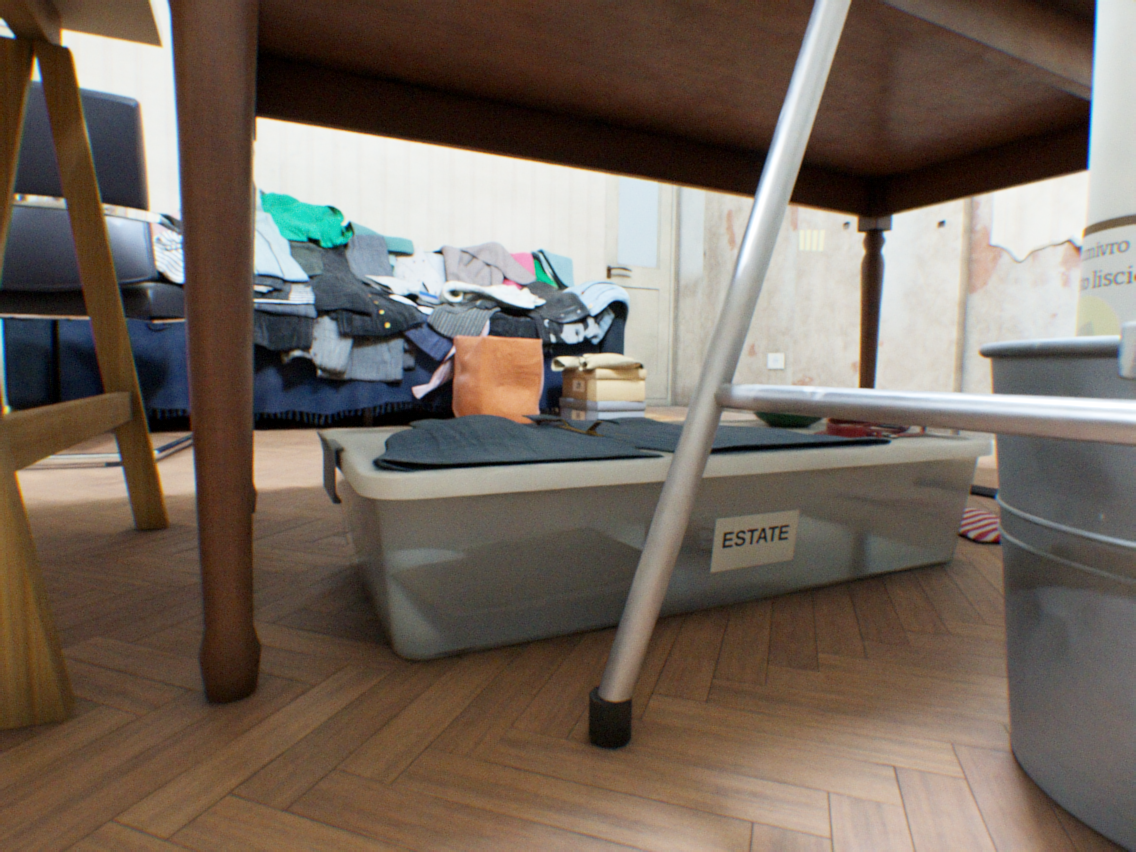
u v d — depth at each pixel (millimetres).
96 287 875
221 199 424
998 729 433
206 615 452
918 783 375
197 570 747
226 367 436
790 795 364
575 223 3805
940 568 798
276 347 2268
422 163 3391
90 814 336
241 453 449
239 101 426
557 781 375
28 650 414
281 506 1095
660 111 1197
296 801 353
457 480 495
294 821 337
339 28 911
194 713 440
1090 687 326
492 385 2240
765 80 1058
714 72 1034
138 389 910
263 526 958
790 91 418
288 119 1029
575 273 3830
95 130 1474
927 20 709
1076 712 335
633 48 961
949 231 2518
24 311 1505
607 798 361
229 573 449
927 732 430
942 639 583
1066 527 330
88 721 425
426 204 3417
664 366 4306
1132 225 359
